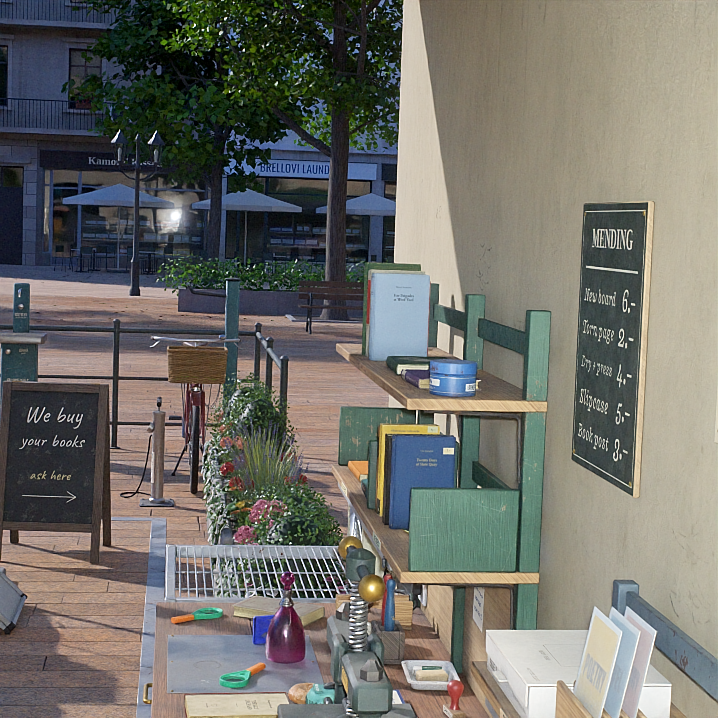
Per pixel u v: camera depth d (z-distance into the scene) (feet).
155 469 31.867
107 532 27.683
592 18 8.480
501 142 10.781
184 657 11.050
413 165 14.761
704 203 6.611
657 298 7.221
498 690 6.623
